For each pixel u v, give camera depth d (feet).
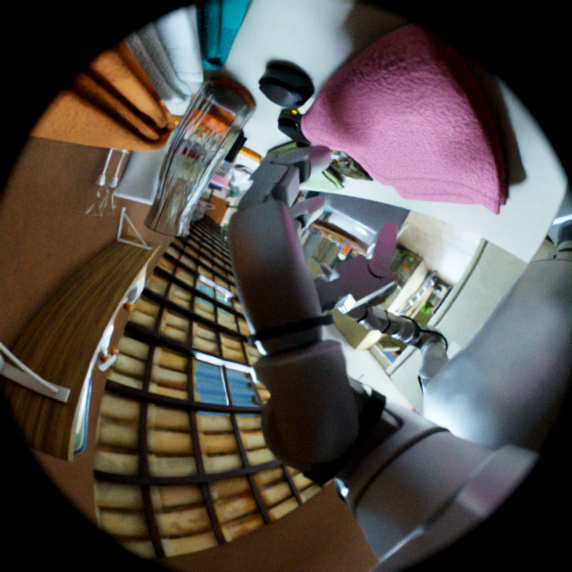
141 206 2.085
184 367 4.227
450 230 4.525
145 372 3.037
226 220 27.701
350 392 0.217
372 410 0.206
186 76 0.167
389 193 0.702
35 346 0.325
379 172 0.482
